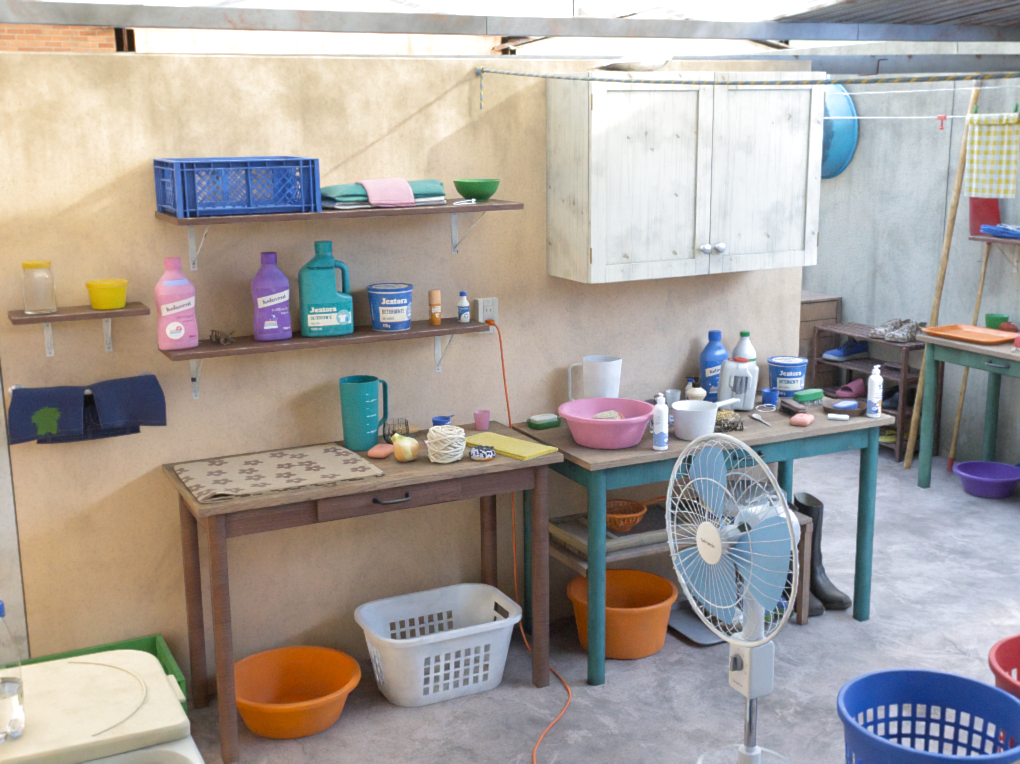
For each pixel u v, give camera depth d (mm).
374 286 3839
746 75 4042
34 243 3453
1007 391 6083
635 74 3857
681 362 4518
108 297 3449
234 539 3880
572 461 3851
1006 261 6005
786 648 4225
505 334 4170
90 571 3698
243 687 3822
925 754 2559
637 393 4457
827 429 4147
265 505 3381
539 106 4063
